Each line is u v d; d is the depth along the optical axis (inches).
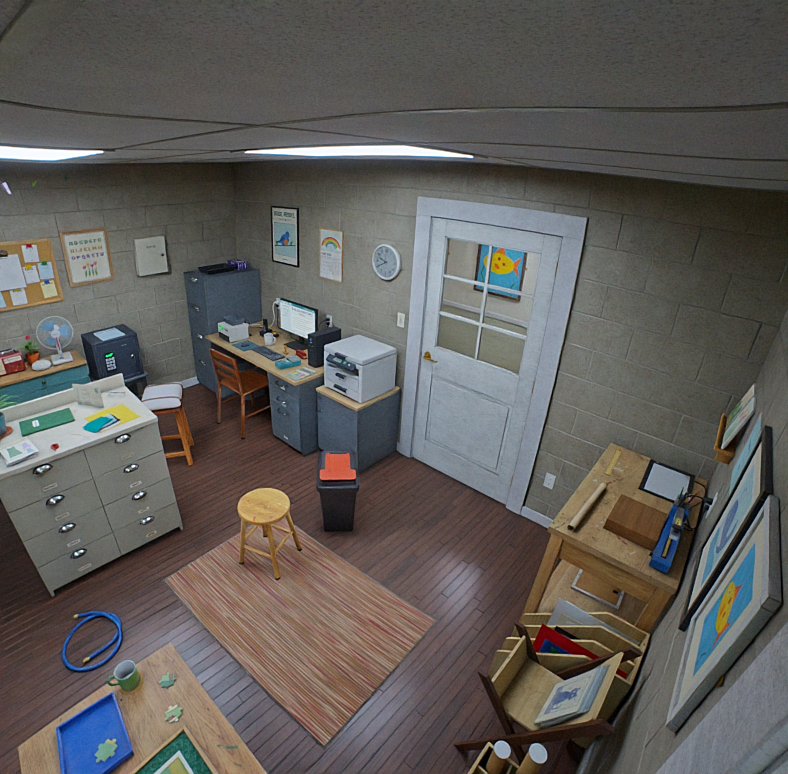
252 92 24.99
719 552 46.28
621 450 100.39
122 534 101.55
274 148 77.43
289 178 152.94
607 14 10.94
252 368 190.72
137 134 48.24
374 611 98.23
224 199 176.70
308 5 11.67
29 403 94.61
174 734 55.53
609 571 72.65
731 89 16.51
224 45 15.48
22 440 84.66
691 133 26.84
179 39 14.73
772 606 25.40
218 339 168.41
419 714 76.92
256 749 69.22
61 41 15.27
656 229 84.30
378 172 126.67
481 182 106.90
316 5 11.66
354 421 136.94
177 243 168.36
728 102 18.41
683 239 81.48
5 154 79.49
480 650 90.04
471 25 12.64
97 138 51.48
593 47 13.50
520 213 102.29
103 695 59.65
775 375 60.65
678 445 94.49
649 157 44.51
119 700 59.27
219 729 57.26
